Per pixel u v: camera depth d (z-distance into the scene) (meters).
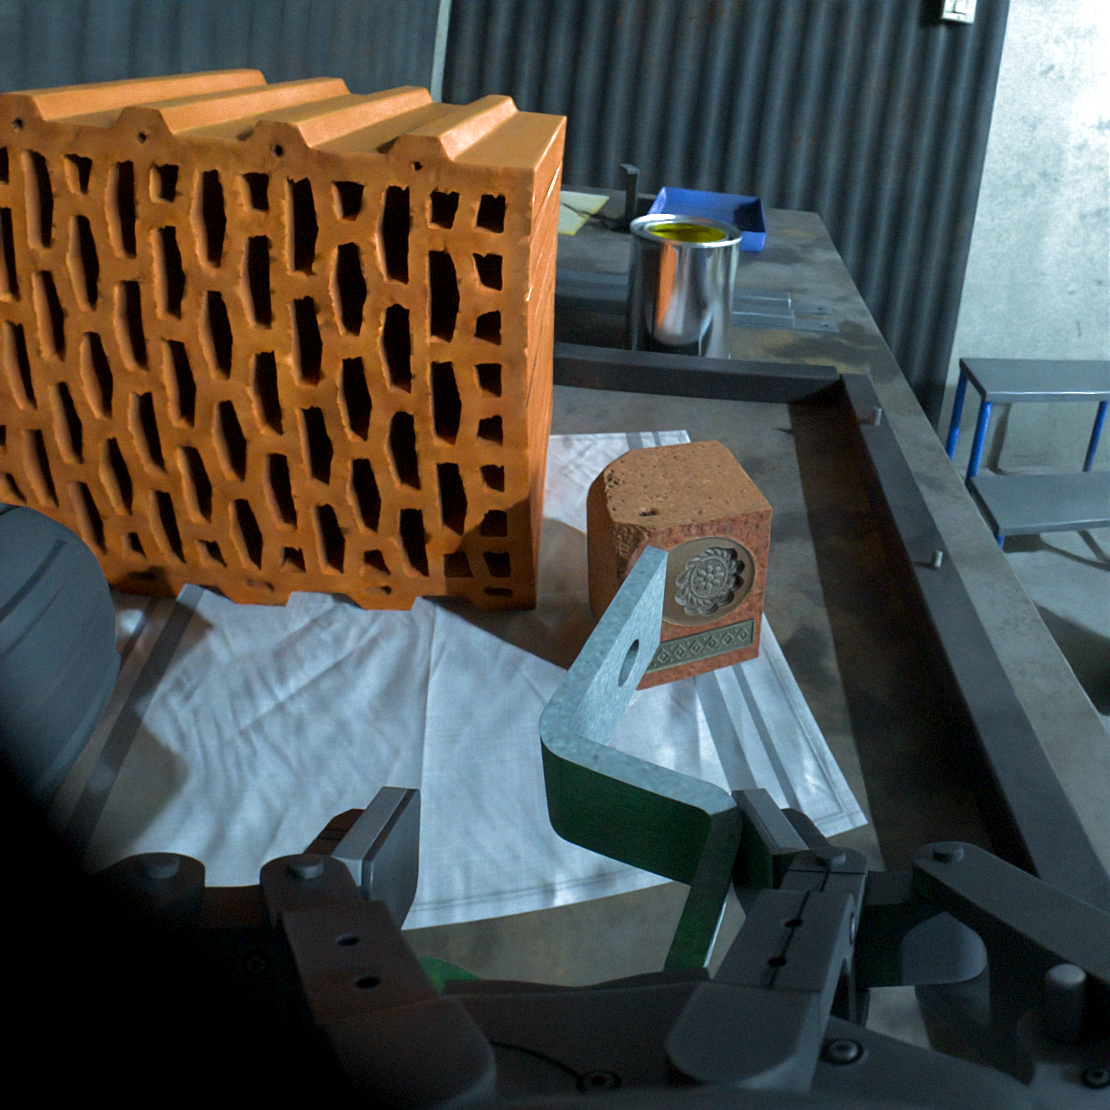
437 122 0.302
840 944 0.058
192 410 0.240
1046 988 0.053
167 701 0.179
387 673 0.242
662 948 0.163
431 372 0.284
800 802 0.236
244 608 0.242
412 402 0.274
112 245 0.206
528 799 0.207
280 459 0.269
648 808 0.106
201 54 0.664
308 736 0.196
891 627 0.358
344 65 1.032
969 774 0.256
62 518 0.200
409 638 0.266
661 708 0.271
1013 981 0.061
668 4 1.571
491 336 0.296
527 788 0.212
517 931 0.155
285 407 0.248
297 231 0.254
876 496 0.463
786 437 0.559
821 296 0.950
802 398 0.621
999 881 0.077
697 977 0.055
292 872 0.053
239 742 0.179
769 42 1.641
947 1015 0.066
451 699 0.242
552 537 0.373
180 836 0.134
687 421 0.553
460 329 0.280
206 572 0.235
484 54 1.469
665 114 1.602
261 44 0.795
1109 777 0.265
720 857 0.095
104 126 0.201
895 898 0.079
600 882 0.182
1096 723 0.299
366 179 0.254
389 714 0.222
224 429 0.246
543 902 0.168
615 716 0.143
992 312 1.908
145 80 0.268
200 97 0.251
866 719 0.289
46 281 0.199
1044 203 1.898
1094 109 1.895
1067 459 2.055
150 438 0.229
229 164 0.227
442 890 0.159
